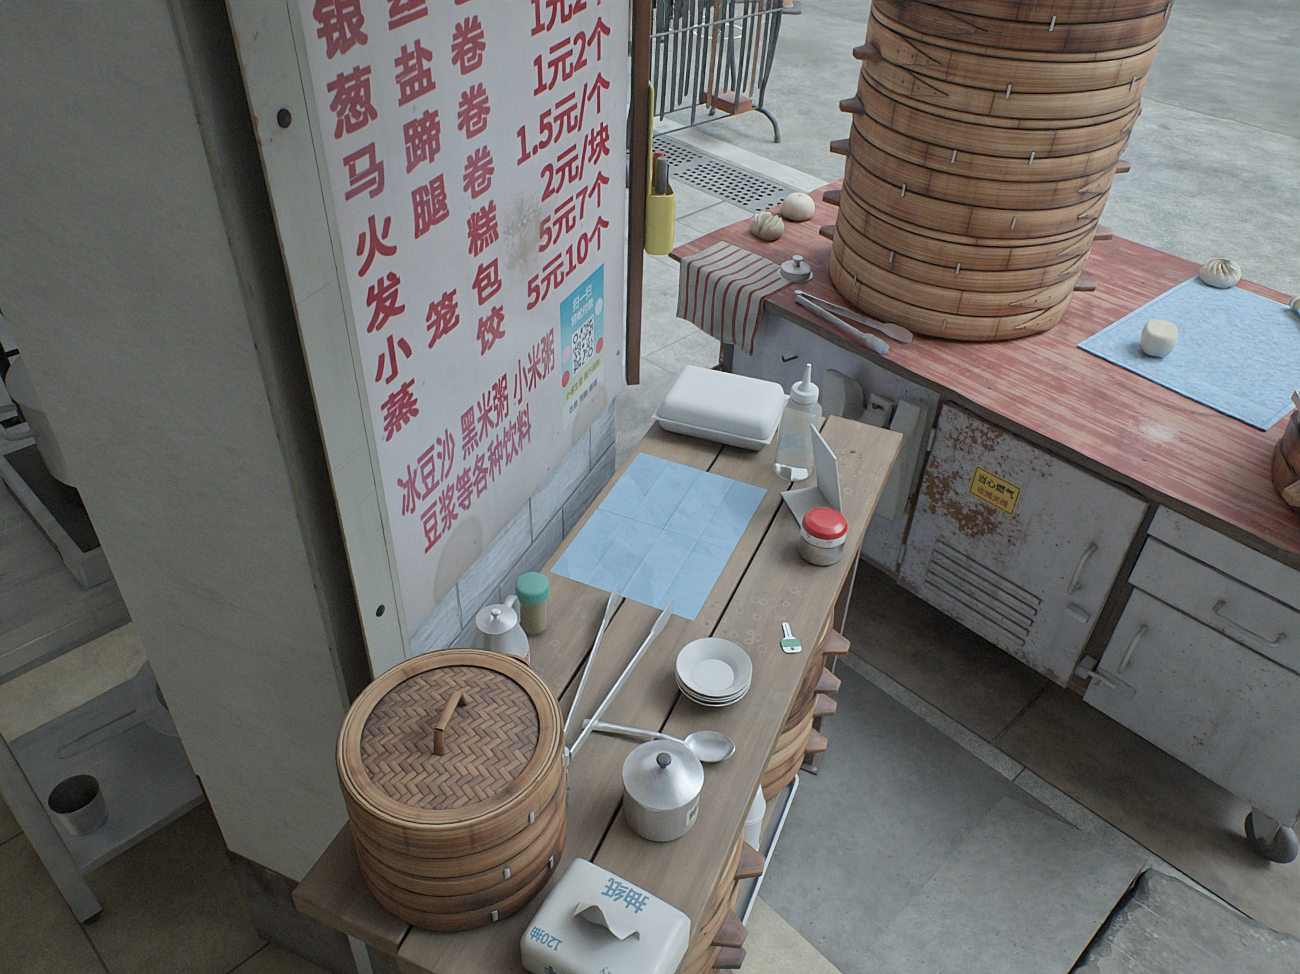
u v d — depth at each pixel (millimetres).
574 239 1341
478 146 1065
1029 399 1906
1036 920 1778
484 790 901
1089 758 2114
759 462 1574
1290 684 1724
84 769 1837
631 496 1498
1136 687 1948
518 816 899
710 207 4194
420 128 964
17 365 1448
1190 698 1874
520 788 901
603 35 1257
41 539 1555
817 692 1587
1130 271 2331
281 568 1073
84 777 1742
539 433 1410
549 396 1406
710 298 2271
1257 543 1628
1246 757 1844
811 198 2592
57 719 1919
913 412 1994
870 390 2130
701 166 4542
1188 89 5571
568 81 1207
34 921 1777
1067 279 2036
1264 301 2227
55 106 814
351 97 864
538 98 1153
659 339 3360
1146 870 1842
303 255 817
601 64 1274
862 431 1649
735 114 4654
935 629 2379
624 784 1040
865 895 1862
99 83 781
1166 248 4029
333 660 1139
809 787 2035
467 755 922
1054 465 1867
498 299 1195
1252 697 1784
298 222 802
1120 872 1834
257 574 1099
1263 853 1942
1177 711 1906
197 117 761
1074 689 2081
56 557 1527
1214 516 1660
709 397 1599
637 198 1487
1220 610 1756
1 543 1546
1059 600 1989
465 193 1067
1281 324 2150
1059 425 1843
